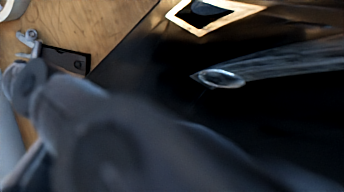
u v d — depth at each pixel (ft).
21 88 0.199
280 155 0.344
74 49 0.929
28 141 1.311
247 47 0.324
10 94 0.240
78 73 0.885
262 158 0.352
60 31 0.966
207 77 0.336
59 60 0.946
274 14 0.311
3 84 0.256
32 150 0.188
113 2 0.767
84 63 0.854
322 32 0.305
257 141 0.348
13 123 1.391
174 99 0.384
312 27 0.299
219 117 0.356
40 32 1.059
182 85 0.372
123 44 0.434
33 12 1.068
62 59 0.933
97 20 0.825
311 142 0.330
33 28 1.090
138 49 0.414
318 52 0.307
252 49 0.323
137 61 0.420
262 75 0.324
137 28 0.408
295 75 0.317
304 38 0.309
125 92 0.450
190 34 0.350
